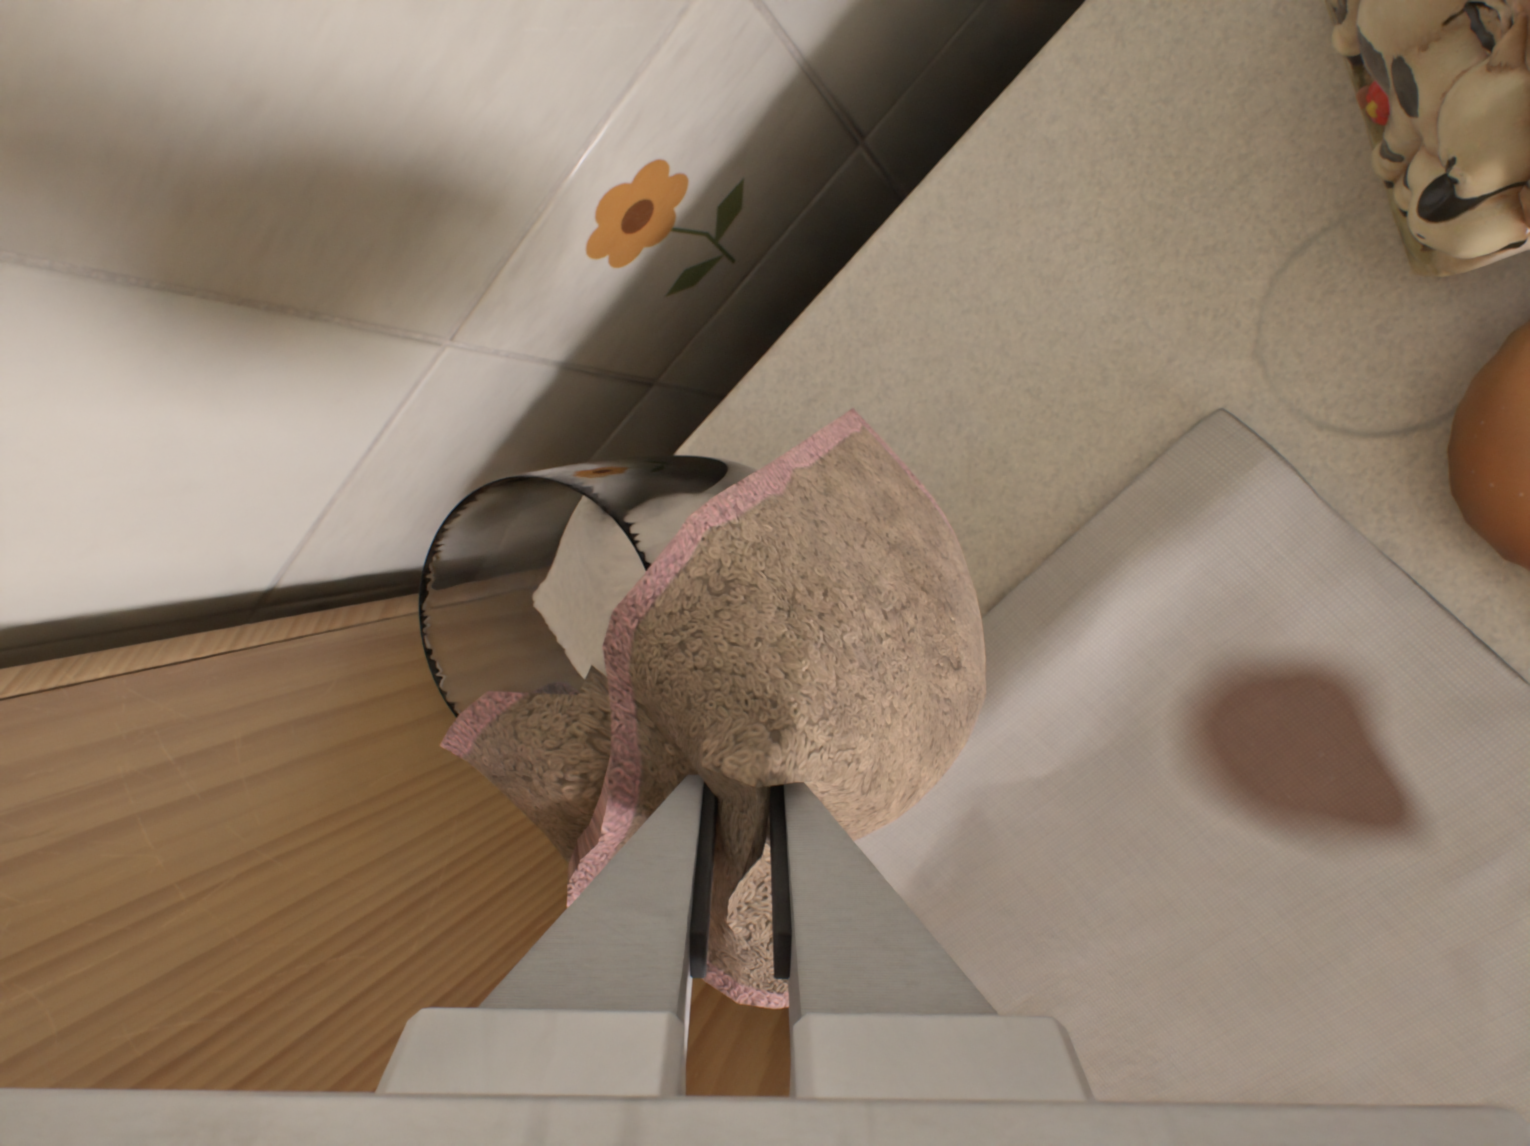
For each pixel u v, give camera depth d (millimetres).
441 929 292
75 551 256
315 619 343
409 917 287
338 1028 248
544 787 133
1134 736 265
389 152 219
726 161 320
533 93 234
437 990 277
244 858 261
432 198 240
